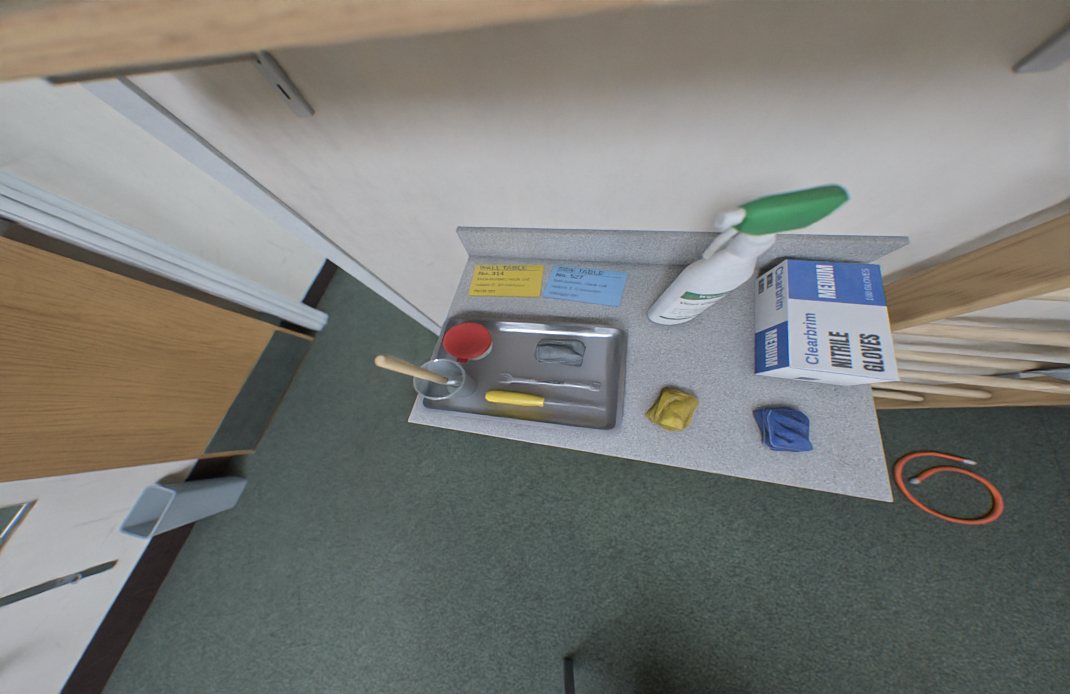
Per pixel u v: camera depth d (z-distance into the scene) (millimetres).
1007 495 981
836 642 905
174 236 1084
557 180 372
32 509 894
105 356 899
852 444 365
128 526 1083
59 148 822
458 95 286
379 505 1249
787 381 403
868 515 1011
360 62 270
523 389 448
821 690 872
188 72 303
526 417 423
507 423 435
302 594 1161
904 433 1087
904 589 929
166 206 1049
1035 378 741
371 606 1113
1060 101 226
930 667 859
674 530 1072
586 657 972
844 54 217
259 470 1386
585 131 303
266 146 386
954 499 996
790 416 367
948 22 194
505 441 1279
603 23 219
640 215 411
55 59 140
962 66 214
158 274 1015
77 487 973
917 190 315
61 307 805
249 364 1316
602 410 406
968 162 279
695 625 965
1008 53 204
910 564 949
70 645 1026
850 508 1025
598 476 1175
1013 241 325
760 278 453
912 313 409
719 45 222
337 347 1596
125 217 962
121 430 963
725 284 320
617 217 422
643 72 246
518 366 463
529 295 514
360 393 1468
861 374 336
